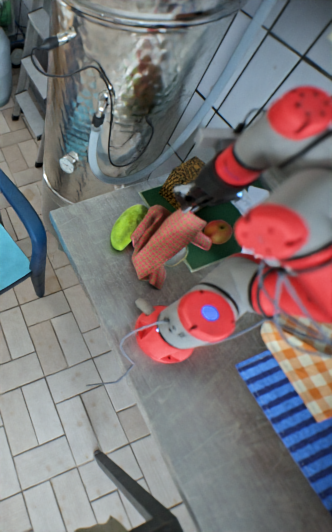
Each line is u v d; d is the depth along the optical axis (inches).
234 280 21.01
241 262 21.89
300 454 22.51
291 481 21.93
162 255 27.59
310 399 24.09
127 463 48.29
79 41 27.72
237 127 19.00
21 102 75.07
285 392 24.40
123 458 48.60
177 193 21.61
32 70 66.14
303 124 13.37
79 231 32.00
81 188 44.59
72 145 38.55
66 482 47.41
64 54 30.21
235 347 26.24
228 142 19.29
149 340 24.94
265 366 25.33
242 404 24.25
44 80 64.25
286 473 22.15
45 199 56.06
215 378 25.17
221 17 24.23
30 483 47.48
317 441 22.84
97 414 51.53
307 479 21.95
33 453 49.27
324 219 12.03
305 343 25.40
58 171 45.06
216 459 22.65
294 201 12.23
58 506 46.15
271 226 12.12
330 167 13.04
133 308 28.06
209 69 38.59
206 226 30.08
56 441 49.94
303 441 22.87
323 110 13.14
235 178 17.71
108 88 29.24
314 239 12.05
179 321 20.35
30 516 45.66
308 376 24.78
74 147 38.57
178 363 25.78
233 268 21.64
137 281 29.26
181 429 23.59
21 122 84.69
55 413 51.79
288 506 21.30
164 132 35.99
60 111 36.16
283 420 23.53
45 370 54.97
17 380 54.34
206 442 23.16
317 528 20.72
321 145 13.46
